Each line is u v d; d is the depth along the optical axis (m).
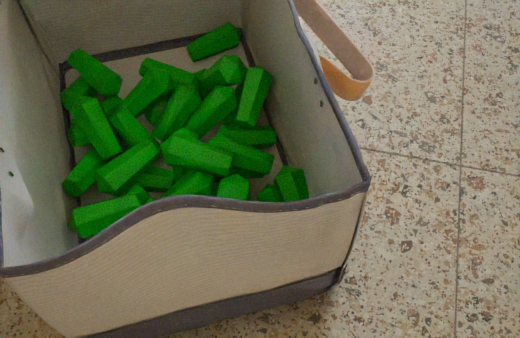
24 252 0.474
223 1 0.801
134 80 0.803
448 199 0.720
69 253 0.383
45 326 0.633
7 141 0.511
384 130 0.772
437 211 0.711
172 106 0.698
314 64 0.472
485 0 0.901
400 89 0.808
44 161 0.621
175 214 0.423
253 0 0.740
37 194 0.561
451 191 0.726
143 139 0.702
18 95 0.576
